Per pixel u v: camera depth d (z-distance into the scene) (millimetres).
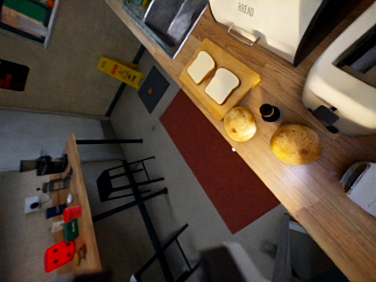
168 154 1936
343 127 277
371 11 199
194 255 1564
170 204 1832
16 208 1362
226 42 543
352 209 319
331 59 218
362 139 320
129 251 1639
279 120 411
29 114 2078
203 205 1557
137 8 968
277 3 326
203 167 1595
